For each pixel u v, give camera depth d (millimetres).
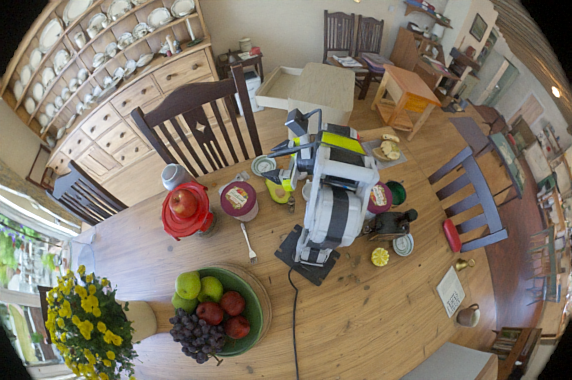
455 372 250
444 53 1309
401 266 500
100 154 1247
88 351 106
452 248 487
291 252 532
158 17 657
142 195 1502
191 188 469
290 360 401
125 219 597
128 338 250
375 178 186
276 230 570
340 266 517
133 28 609
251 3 912
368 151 683
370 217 535
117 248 544
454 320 373
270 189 591
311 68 1293
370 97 1975
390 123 1491
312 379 366
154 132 490
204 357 238
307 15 1151
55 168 814
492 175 1486
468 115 2063
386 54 1739
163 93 1147
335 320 450
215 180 649
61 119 717
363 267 511
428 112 1219
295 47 1533
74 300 154
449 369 297
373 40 1427
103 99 821
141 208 616
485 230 1185
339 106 1060
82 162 1132
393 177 633
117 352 203
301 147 239
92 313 181
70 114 791
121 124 1144
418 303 439
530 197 1249
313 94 1116
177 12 706
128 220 595
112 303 274
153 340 403
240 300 381
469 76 1622
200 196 456
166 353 387
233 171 661
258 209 599
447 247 505
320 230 212
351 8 1066
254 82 1482
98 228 580
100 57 609
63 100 553
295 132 323
